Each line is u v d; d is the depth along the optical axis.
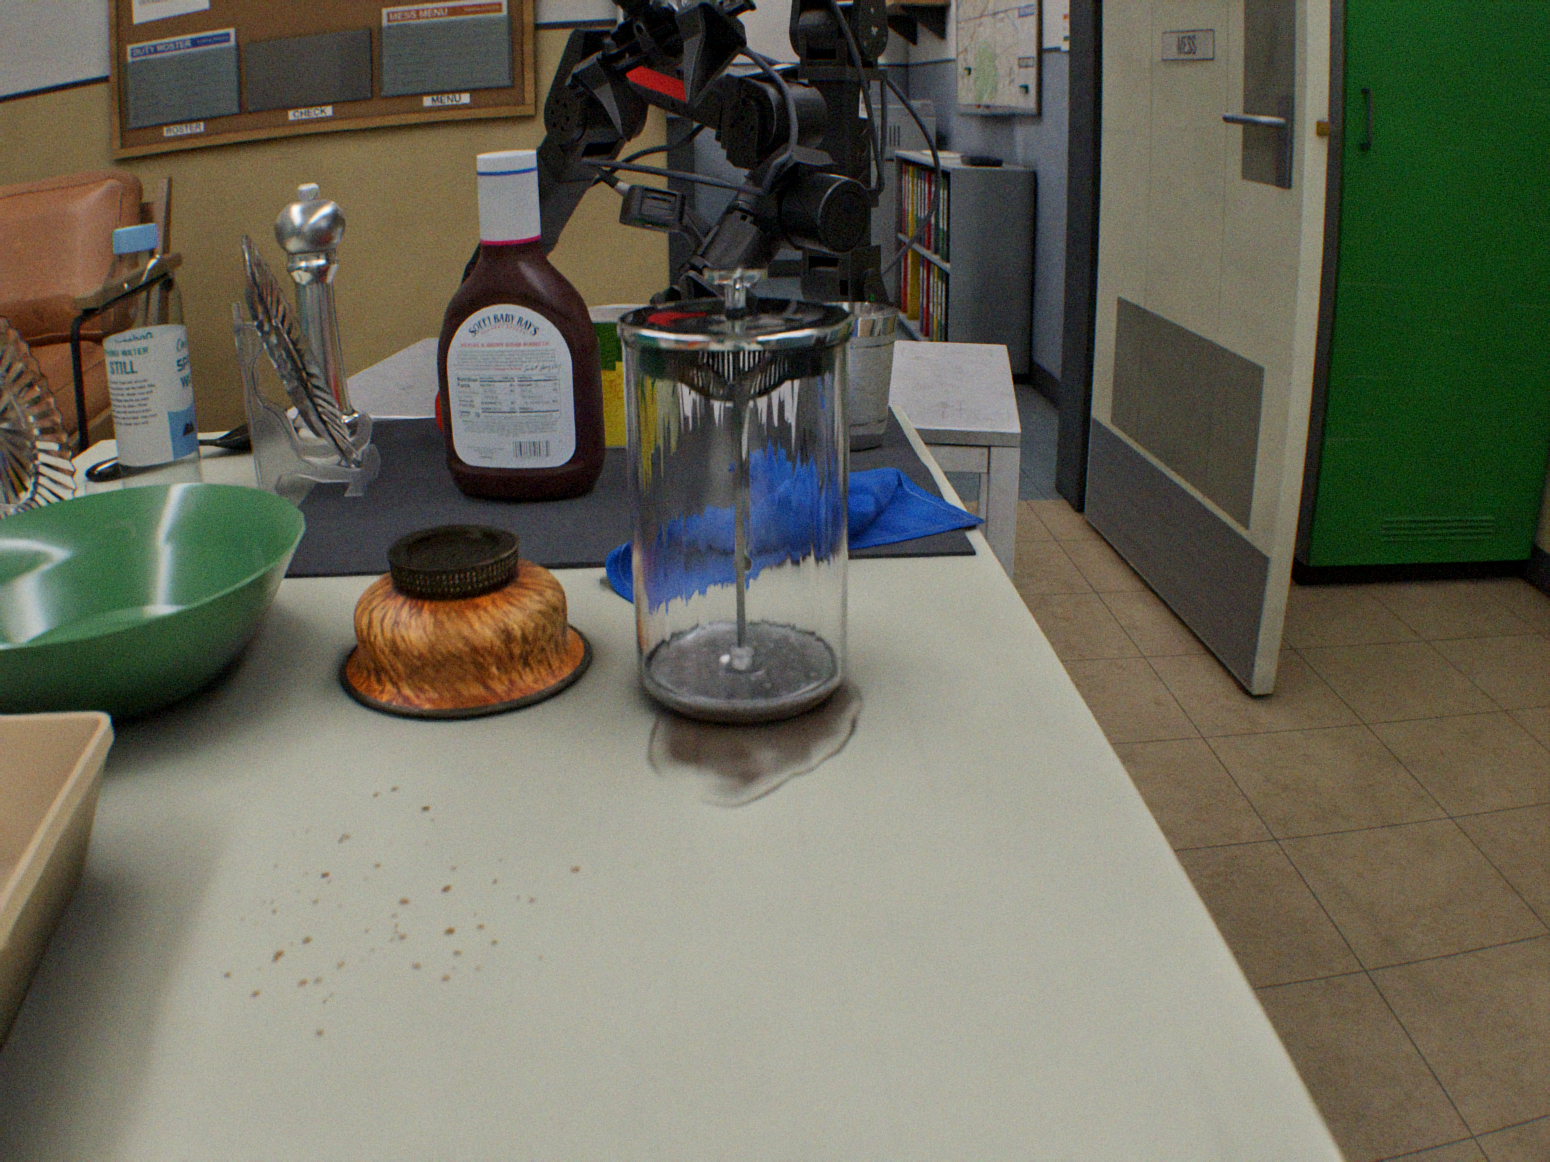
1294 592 2.696
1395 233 2.401
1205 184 2.264
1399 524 2.641
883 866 0.473
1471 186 2.366
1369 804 1.861
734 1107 0.354
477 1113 0.348
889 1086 0.361
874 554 0.776
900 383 1.336
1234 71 2.073
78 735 0.451
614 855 0.481
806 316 0.549
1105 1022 0.384
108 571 0.686
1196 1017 0.382
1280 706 2.191
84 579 0.678
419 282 2.915
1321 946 1.539
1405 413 2.547
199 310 2.895
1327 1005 1.426
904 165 5.409
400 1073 0.363
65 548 0.678
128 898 0.439
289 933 0.427
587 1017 0.392
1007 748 0.556
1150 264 2.586
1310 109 1.834
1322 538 2.643
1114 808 0.506
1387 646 2.416
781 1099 0.357
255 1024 0.379
